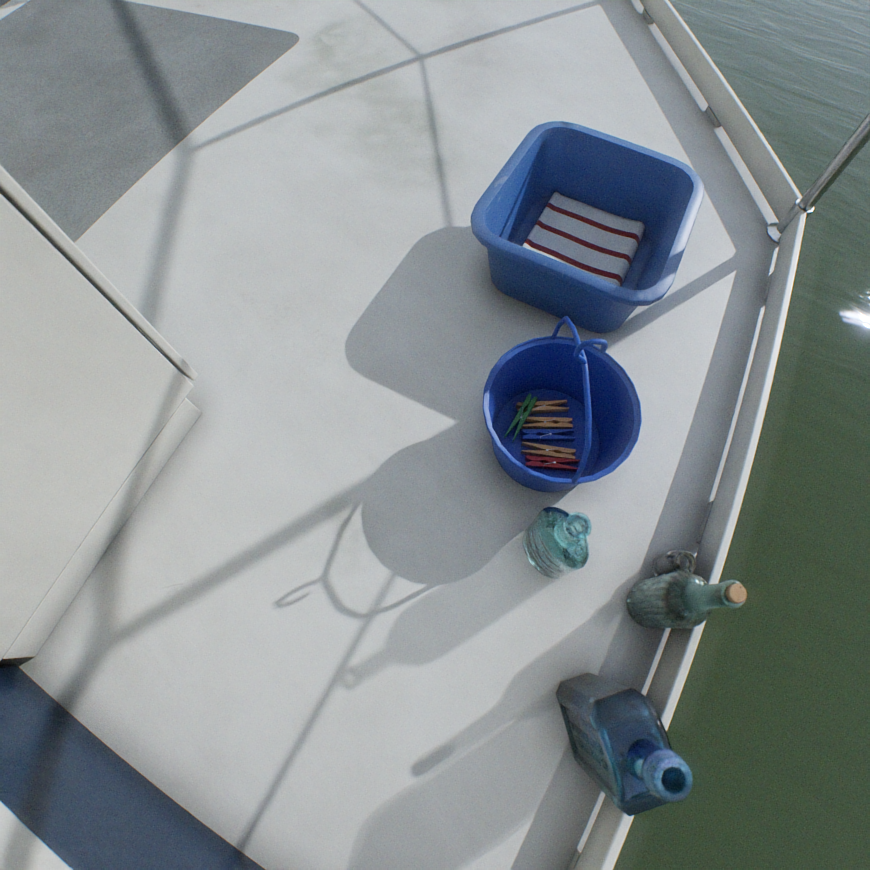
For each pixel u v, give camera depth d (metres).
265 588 0.566
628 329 0.695
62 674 0.526
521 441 0.628
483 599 0.558
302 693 0.520
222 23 1.096
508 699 0.514
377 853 0.456
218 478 0.621
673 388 0.657
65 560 0.524
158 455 0.608
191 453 0.635
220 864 0.422
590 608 0.550
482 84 0.945
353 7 1.101
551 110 0.906
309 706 0.515
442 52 1.000
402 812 0.471
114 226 0.813
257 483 0.617
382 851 0.457
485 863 0.450
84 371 0.449
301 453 0.632
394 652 0.537
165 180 0.856
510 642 0.538
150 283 0.755
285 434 0.643
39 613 0.515
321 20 1.079
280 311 0.721
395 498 0.607
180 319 0.723
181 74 1.006
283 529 0.594
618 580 0.561
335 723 0.507
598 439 0.627
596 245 0.741
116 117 0.950
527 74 0.959
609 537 0.581
